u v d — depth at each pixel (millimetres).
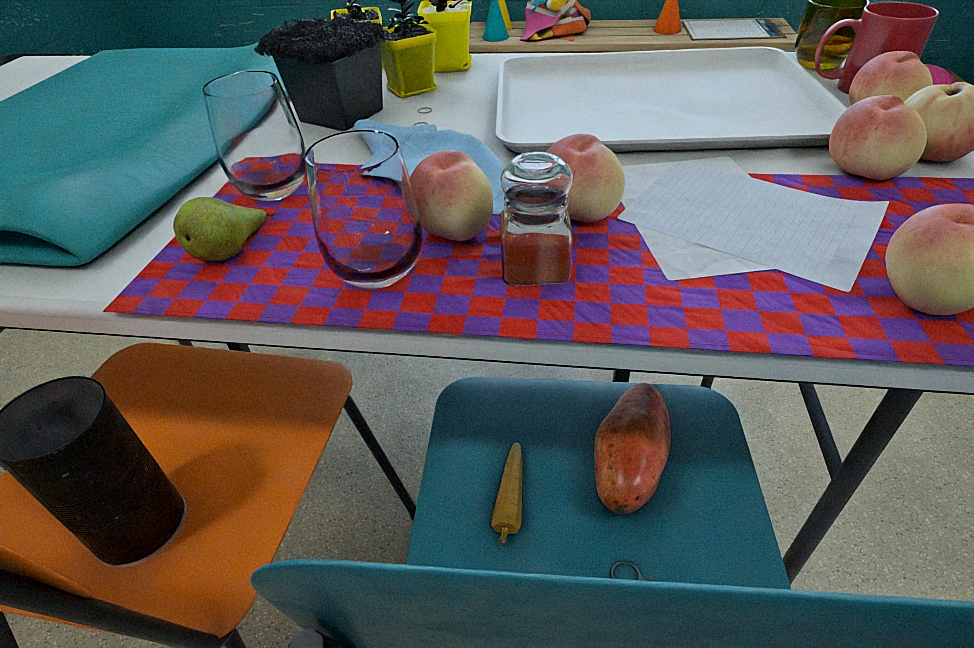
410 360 1485
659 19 2102
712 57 871
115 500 574
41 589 379
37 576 374
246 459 732
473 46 2125
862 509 1121
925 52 2236
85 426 618
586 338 446
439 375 1440
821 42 760
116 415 566
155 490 619
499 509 631
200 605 598
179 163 661
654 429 631
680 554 614
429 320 471
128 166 625
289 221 598
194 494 698
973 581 1011
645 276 500
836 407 1306
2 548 339
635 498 597
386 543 1117
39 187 566
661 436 632
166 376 848
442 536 641
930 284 415
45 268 558
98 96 860
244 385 827
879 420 576
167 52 984
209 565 630
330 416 780
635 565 608
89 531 582
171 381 840
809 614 218
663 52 872
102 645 1002
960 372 417
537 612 246
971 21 2148
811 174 620
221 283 523
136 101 839
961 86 596
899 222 542
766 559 606
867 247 513
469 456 718
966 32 2174
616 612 236
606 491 607
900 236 436
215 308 496
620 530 637
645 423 633
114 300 512
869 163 574
